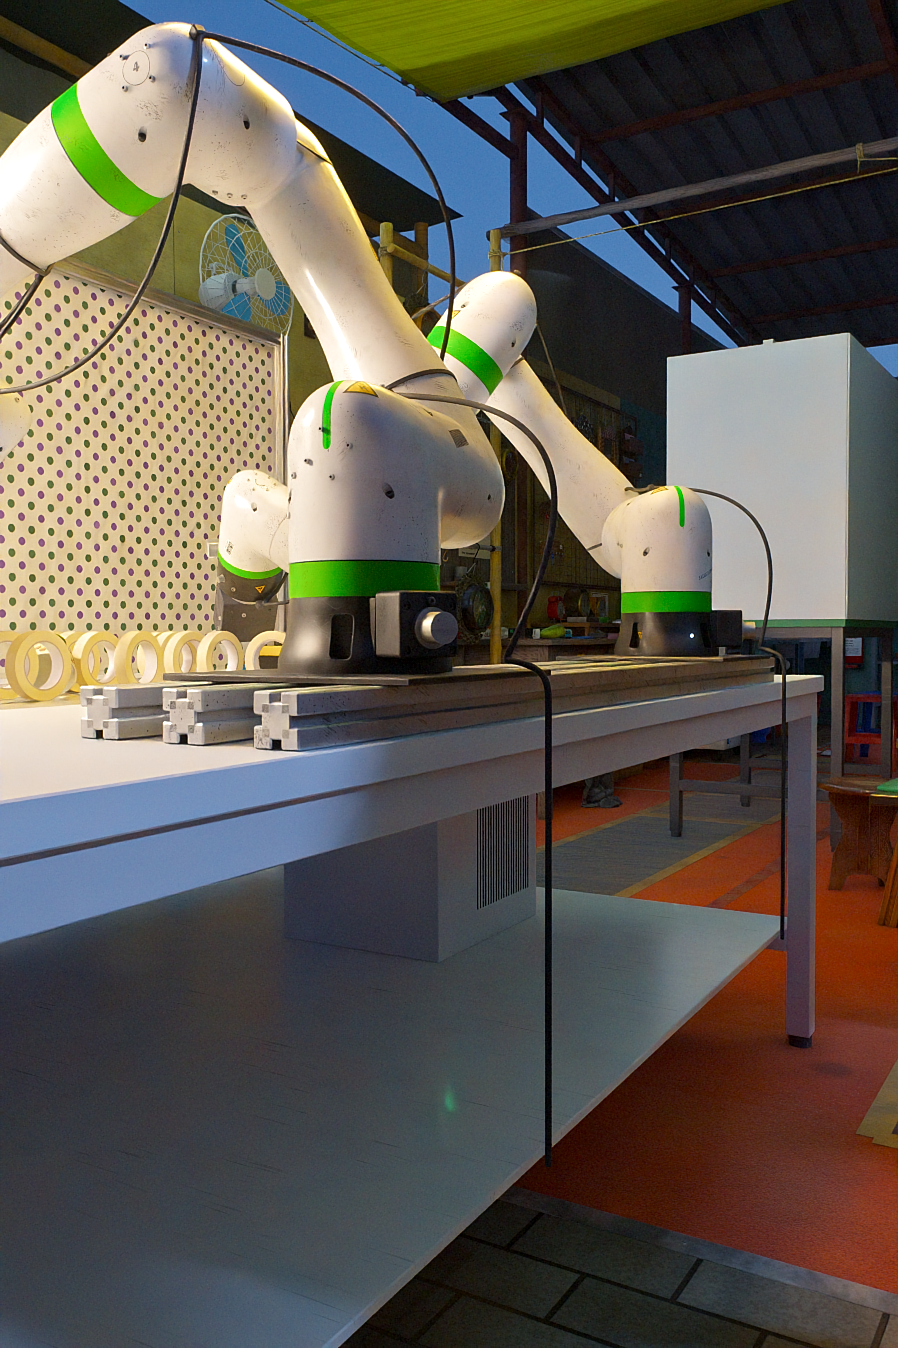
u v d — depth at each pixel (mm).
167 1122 1260
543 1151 1201
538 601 5839
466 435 1075
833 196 6962
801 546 4029
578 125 6161
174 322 2443
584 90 5998
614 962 1871
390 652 915
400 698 866
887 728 4746
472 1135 1226
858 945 2817
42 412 2143
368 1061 1439
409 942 1896
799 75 5726
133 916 2185
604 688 1240
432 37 4178
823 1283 1348
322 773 760
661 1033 1538
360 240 1187
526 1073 1399
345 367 1158
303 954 1922
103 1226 1039
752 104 5910
